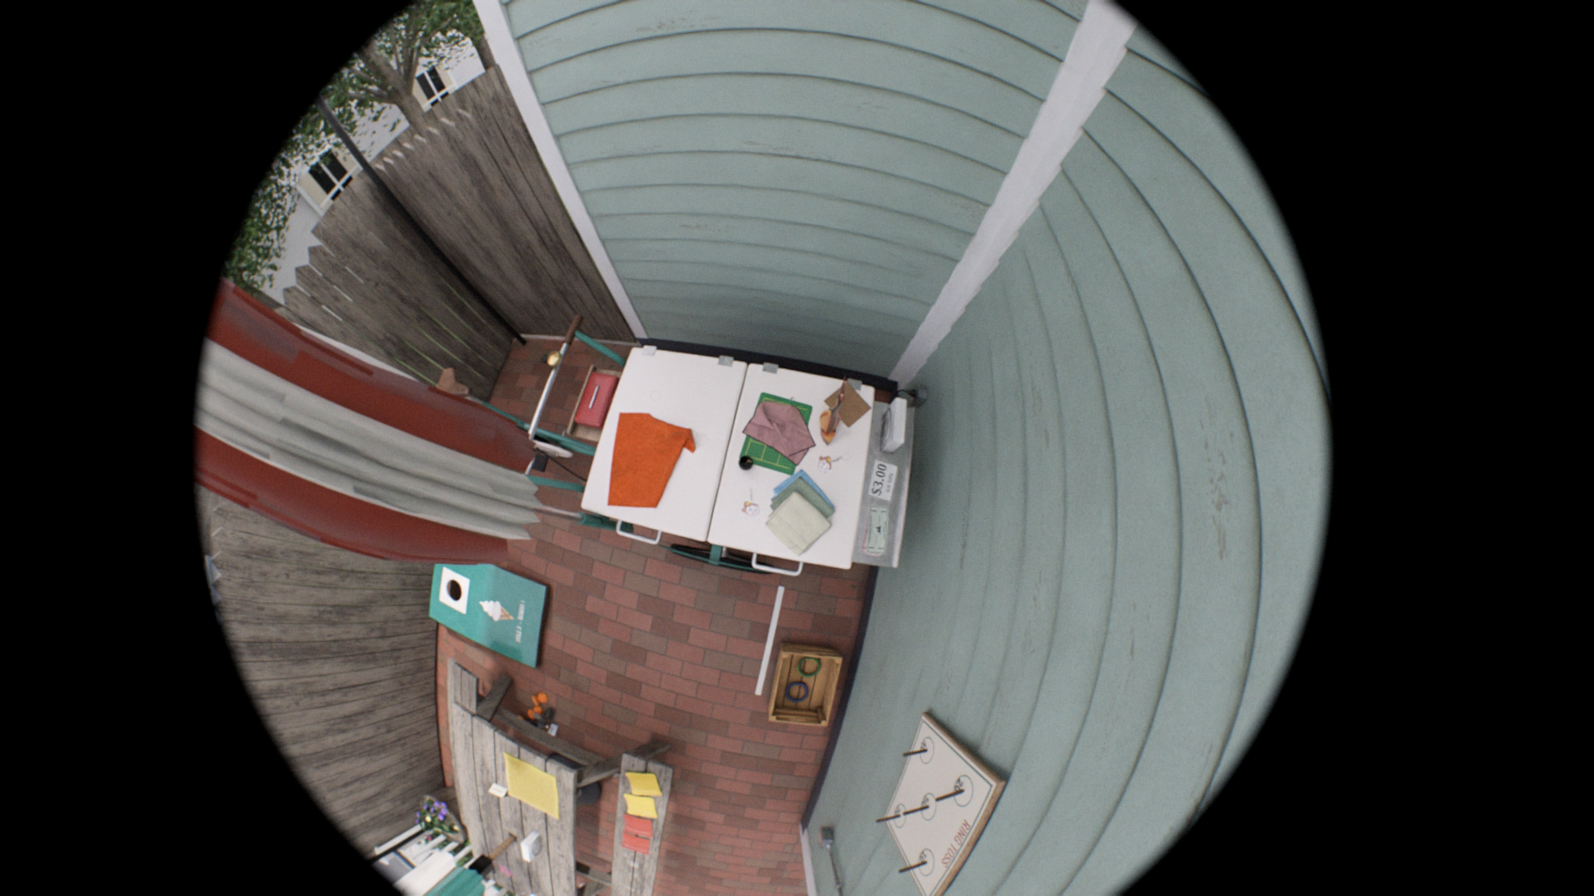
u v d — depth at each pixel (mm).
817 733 1585
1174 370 283
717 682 1685
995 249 892
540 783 861
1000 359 892
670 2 355
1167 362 297
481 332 1909
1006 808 335
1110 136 285
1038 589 565
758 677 1696
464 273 1539
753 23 422
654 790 1112
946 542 1060
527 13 278
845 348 1831
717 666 1712
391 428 284
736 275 1451
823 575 1854
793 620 1785
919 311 1402
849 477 1079
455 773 1007
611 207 1111
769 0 354
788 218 1089
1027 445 714
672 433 1114
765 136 781
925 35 364
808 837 1164
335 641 757
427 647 1527
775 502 1042
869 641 1545
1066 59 241
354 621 939
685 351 2186
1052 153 495
